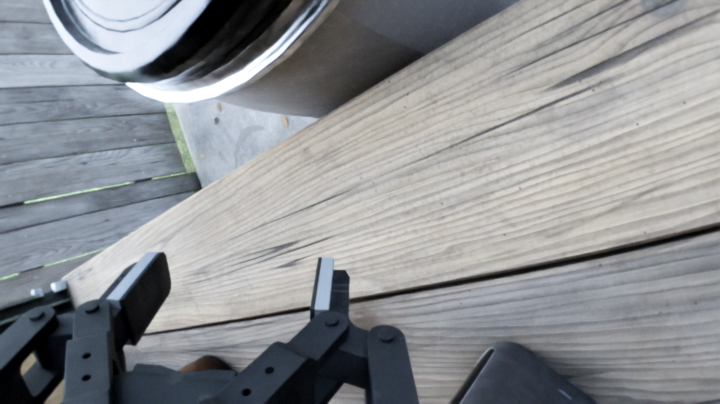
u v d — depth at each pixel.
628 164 0.191
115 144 1.692
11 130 1.401
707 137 0.168
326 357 0.125
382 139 0.274
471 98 0.233
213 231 0.416
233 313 0.424
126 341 0.149
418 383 0.297
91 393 0.097
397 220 0.279
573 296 0.220
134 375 0.113
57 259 1.408
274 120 1.544
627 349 0.207
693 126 0.171
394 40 0.270
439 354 0.281
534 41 0.206
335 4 0.212
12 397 0.112
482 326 0.257
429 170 0.257
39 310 0.132
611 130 0.193
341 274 0.169
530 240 0.228
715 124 0.165
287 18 0.221
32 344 0.122
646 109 0.182
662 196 0.185
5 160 1.362
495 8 0.291
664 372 0.197
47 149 1.483
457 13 0.272
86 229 1.514
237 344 0.433
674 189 0.181
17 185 1.373
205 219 0.420
